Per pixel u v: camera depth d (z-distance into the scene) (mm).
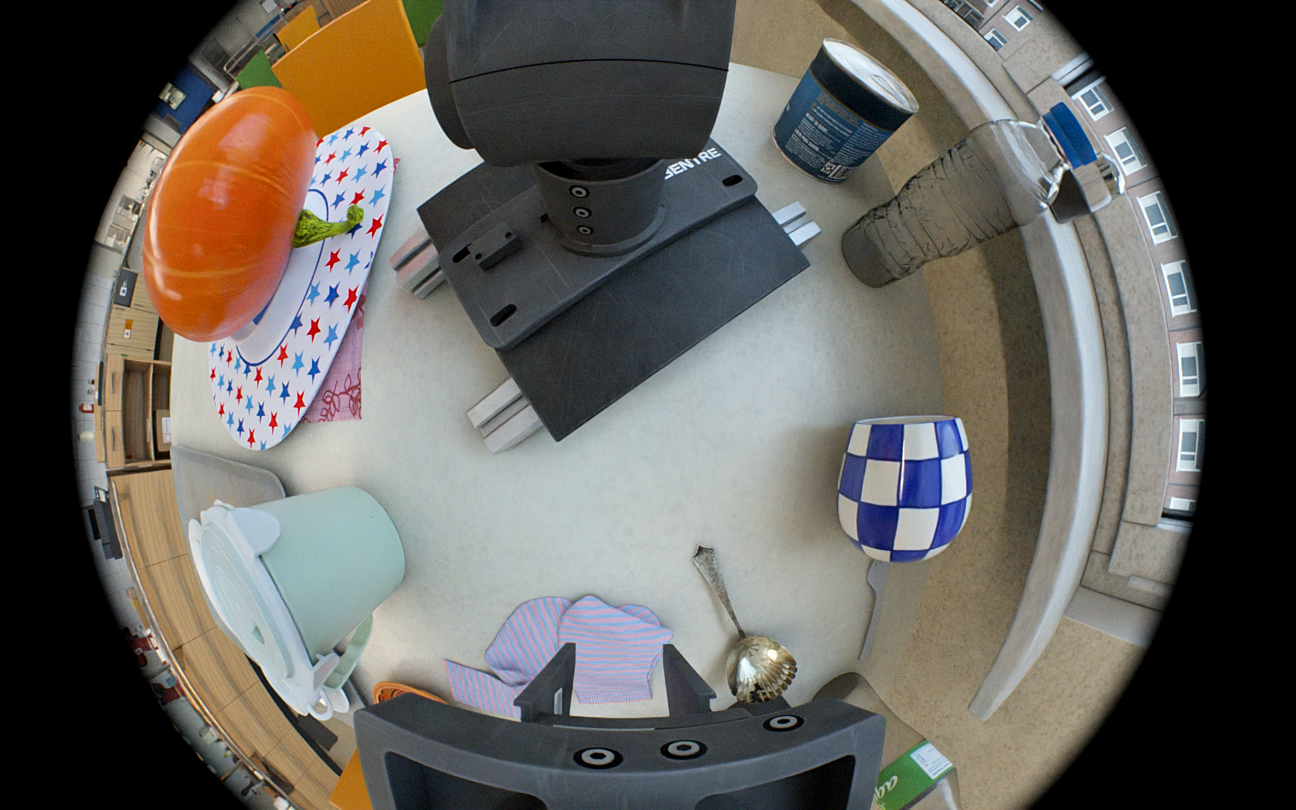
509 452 195
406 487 189
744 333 208
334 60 190
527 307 153
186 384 152
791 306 211
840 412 212
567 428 163
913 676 266
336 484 183
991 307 218
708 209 161
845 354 214
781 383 209
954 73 69
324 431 183
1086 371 62
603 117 52
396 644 181
